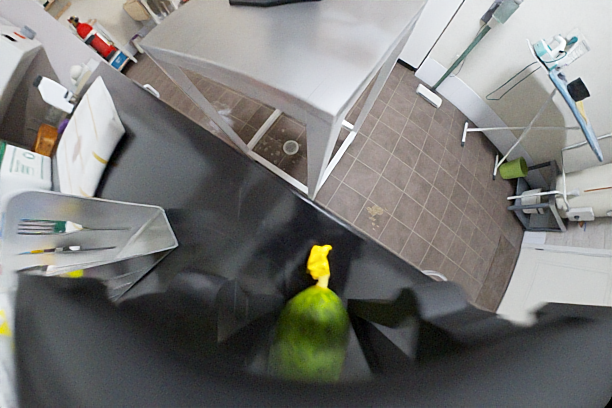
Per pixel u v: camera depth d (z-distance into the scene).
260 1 0.149
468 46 0.549
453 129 1.051
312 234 0.113
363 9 0.150
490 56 0.527
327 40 0.138
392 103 1.096
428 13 0.602
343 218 0.995
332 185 1.025
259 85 0.143
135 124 0.137
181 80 0.313
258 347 0.058
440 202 0.977
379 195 1.004
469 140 1.033
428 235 0.950
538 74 0.329
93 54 0.311
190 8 0.178
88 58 0.300
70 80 0.275
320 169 0.288
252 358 0.051
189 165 0.124
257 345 0.058
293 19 0.148
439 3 0.493
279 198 0.117
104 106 0.142
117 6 0.734
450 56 0.760
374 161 1.036
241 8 0.160
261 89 0.152
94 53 0.313
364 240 0.111
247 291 0.109
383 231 0.972
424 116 1.074
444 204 0.973
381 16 0.147
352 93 0.127
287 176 0.832
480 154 1.011
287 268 0.110
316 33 0.141
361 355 0.096
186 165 0.125
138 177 0.126
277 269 0.110
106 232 0.080
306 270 0.110
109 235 0.085
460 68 0.777
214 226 0.116
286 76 0.132
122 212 0.083
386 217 0.983
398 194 1.000
